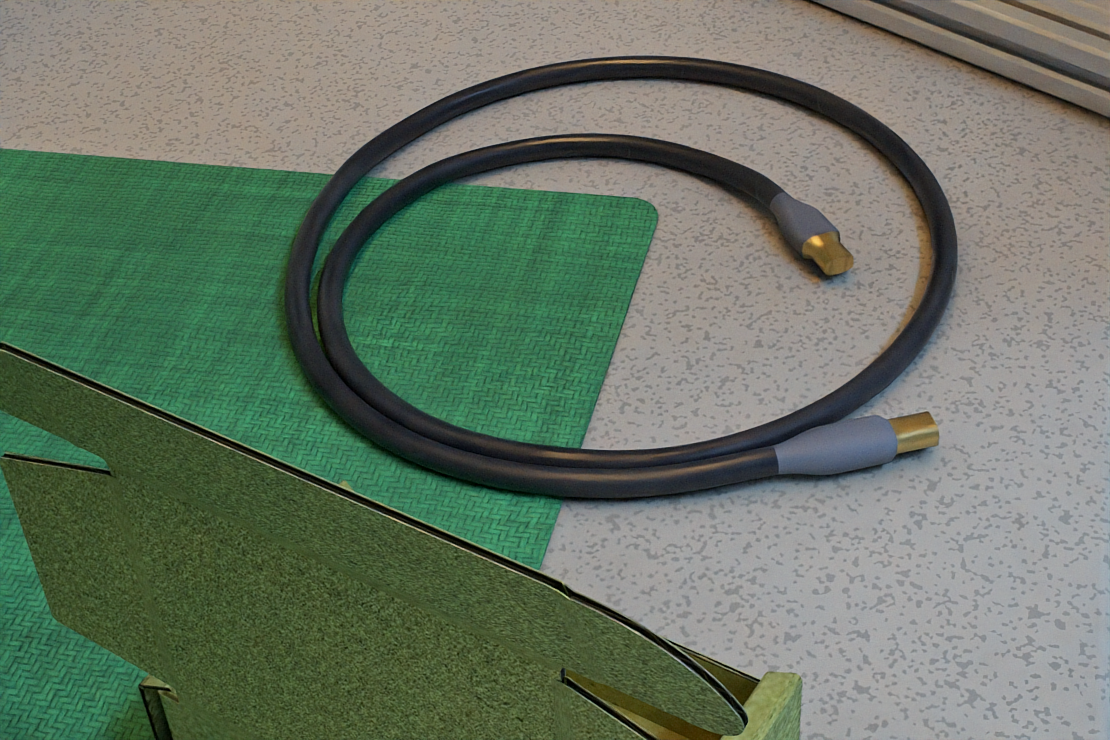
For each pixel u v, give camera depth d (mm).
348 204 511
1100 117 516
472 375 449
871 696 364
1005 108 524
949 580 386
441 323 466
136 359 465
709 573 393
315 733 309
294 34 591
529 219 498
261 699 313
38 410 289
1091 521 396
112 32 602
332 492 244
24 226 515
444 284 479
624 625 226
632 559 398
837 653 373
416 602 265
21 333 477
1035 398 428
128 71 581
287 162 533
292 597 285
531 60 566
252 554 284
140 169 534
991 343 444
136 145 546
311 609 284
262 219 509
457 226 498
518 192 509
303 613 287
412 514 413
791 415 420
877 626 378
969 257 471
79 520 311
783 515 405
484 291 475
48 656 388
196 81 573
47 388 276
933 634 375
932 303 447
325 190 505
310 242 488
